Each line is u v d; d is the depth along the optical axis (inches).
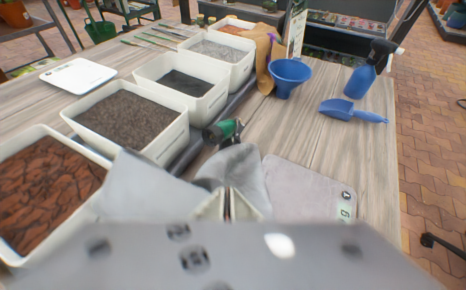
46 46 81.67
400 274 2.08
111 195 6.33
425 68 108.40
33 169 12.89
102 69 26.38
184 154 18.41
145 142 14.84
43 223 10.81
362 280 2.00
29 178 12.69
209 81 22.91
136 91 18.66
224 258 2.25
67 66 26.50
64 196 11.92
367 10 75.72
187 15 110.61
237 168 17.61
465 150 68.86
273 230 2.79
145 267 2.10
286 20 75.41
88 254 2.22
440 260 45.56
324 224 2.96
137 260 2.20
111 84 18.38
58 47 107.12
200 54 22.74
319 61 32.30
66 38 69.64
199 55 22.88
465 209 54.20
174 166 16.19
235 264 2.17
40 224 10.92
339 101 23.48
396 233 14.61
